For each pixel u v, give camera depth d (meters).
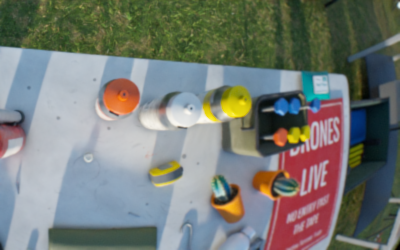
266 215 0.445
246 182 0.482
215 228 0.448
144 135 0.528
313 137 0.501
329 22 1.460
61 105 0.548
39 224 0.460
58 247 0.414
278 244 0.400
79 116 0.541
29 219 0.463
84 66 0.575
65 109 0.545
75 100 0.551
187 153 0.513
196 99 0.338
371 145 0.759
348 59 1.327
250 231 0.399
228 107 0.336
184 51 1.363
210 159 0.507
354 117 0.926
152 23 1.412
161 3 1.453
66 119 0.538
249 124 0.410
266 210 0.450
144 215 0.469
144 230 0.445
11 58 0.579
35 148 0.517
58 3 1.445
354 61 1.349
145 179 0.497
